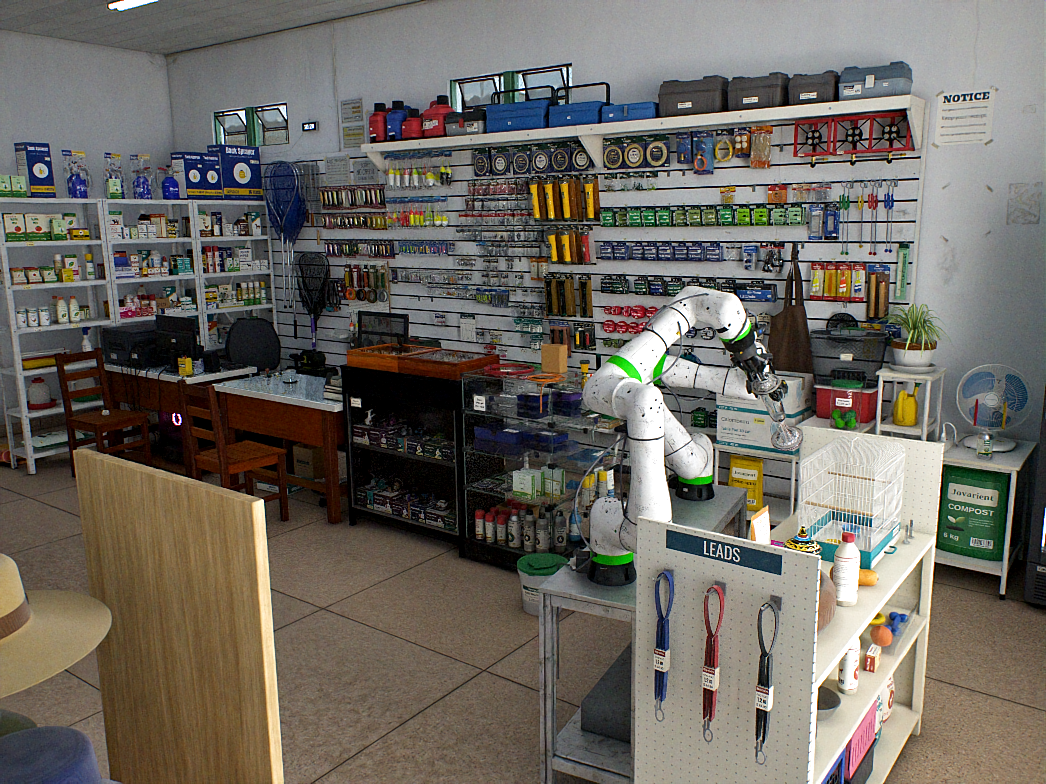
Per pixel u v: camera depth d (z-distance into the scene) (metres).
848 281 4.904
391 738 3.134
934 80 4.542
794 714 2.082
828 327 5.035
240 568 1.322
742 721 2.170
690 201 5.440
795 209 4.960
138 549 1.501
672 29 5.348
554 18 5.832
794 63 4.947
